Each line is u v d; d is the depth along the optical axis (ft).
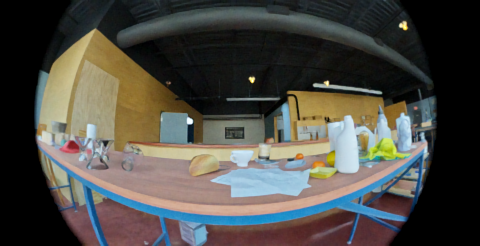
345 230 2.753
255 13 6.202
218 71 19.288
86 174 0.781
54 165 2.624
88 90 4.558
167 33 6.838
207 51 14.314
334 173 1.182
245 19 6.421
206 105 34.833
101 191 0.783
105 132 5.866
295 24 6.442
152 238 2.987
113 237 2.149
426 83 6.838
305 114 16.802
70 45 4.228
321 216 4.280
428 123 1.982
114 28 5.722
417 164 3.846
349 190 0.771
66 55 4.027
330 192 0.779
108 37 5.440
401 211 1.699
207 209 0.775
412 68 6.246
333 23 6.158
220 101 35.011
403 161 0.770
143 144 8.432
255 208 0.776
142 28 6.216
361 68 14.844
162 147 8.759
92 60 4.601
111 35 5.656
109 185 0.780
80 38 4.191
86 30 4.290
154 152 8.684
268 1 7.618
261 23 6.605
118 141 7.276
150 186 0.977
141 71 9.980
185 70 18.315
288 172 1.550
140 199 0.773
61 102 3.312
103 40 5.077
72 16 3.631
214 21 6.479
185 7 7.970
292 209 0.767
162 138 13.553
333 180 0.989
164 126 13.861
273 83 23.699
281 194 0.917
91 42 4.160
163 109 14.497
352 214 3.510
